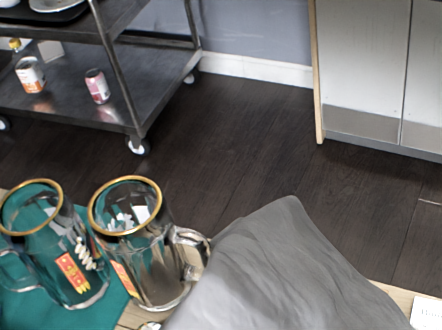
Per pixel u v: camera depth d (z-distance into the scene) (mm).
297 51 1956
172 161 1931
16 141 2059
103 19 1445
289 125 1979
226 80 2129
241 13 1885
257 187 1845
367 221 1749
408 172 1838
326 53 1578
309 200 1804
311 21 1495
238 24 1931
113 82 1945
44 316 725
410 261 1668
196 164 1916
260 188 1842
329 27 1497
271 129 1975
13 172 1975
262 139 1953
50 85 1974
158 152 1959
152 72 1954
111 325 711
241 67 2090
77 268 660
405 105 1645
